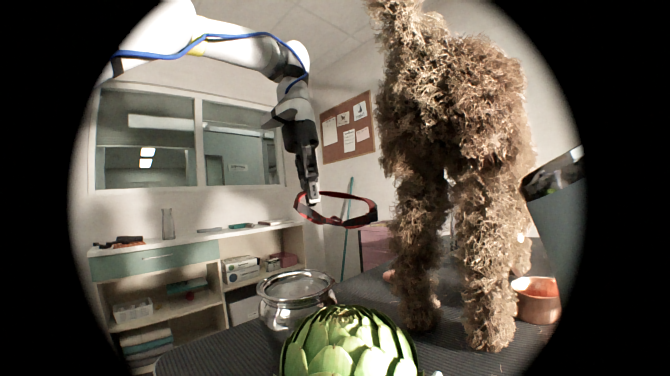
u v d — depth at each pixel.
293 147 0.467
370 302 0.461
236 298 1.868
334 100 2.366
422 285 0.312
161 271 1.273
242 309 1.641
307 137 0.446
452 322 0.352
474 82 0.239
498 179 0.258
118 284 1.344
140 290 1.438
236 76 2.000
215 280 1.597
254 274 1.759
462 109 0.258
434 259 0.332
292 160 2.393
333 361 0.127
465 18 1.368
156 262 1.245
